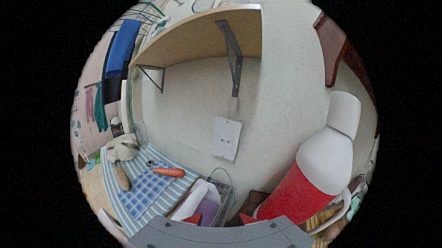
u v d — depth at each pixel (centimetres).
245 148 28.3
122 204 8.5
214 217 18.9
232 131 24.0
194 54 19.7
